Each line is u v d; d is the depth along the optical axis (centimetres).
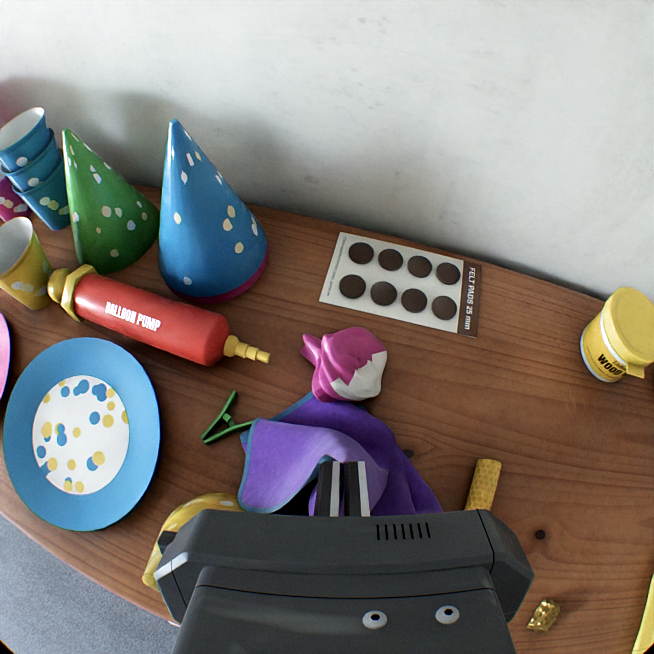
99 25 28.2
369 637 7.3
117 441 30.9
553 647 22.6
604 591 24.7
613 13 16.8
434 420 33.7
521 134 29.7
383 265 40.4
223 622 7.6
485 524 10.8
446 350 36.8
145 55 31.5
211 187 31.1
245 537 10.7
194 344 32.2
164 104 37.0
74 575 88.3
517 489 30.6
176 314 32.8
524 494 30.3
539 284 40.5
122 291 33.8
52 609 80.3
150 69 33.0
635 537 27.0
